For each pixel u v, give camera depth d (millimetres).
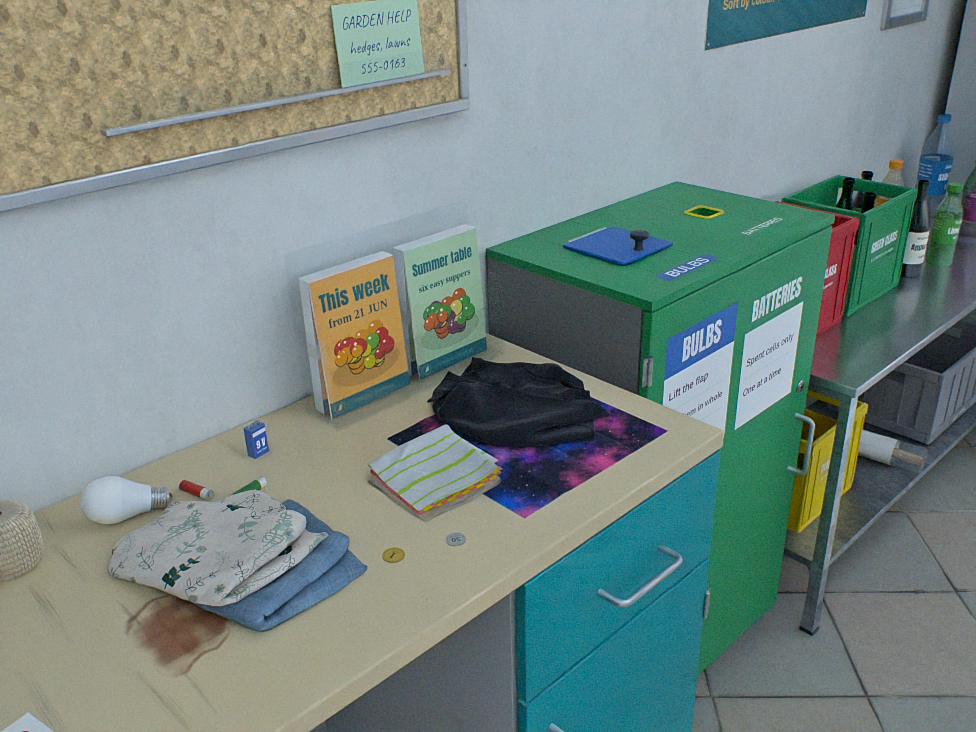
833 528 2009
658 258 1513
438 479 1169
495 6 1431
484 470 1175
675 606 1350
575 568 1115
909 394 2503
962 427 2596
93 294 1124
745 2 1896
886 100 2519
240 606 951
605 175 1756
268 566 992
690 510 1285
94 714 857
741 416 1679
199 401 1278
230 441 1292
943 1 2577
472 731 1255
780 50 2056
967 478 2683
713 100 1932
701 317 1465
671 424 1299
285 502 1138
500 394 1342
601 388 1400
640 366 1414
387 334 1366
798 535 2181
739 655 2085
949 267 2400
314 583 999
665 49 1764
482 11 1416
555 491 1155
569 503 1136
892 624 2158
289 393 1385
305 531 1064
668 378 1452
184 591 965
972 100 2639
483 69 1455
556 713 1196
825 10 2133
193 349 1246
